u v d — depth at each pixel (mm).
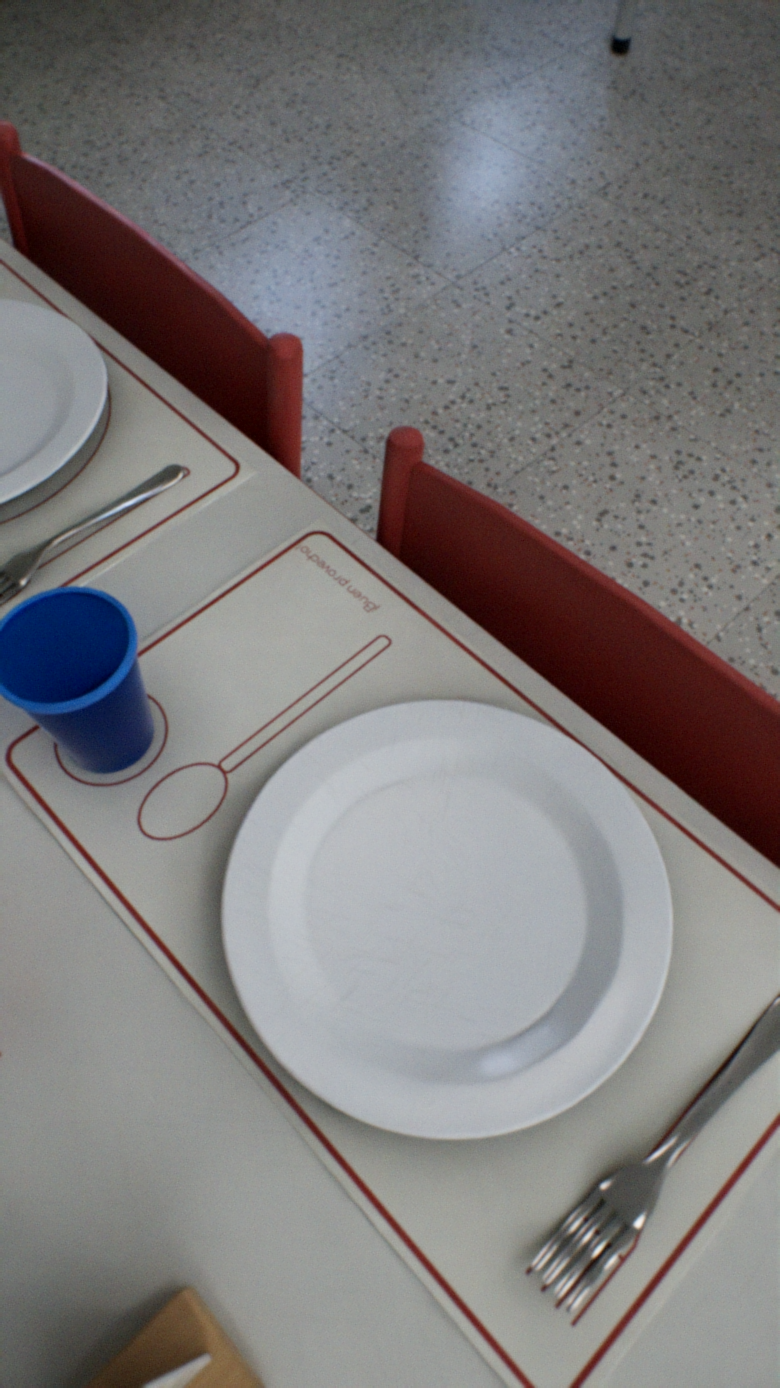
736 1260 413
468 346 1611
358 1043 447
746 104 2005
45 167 752
